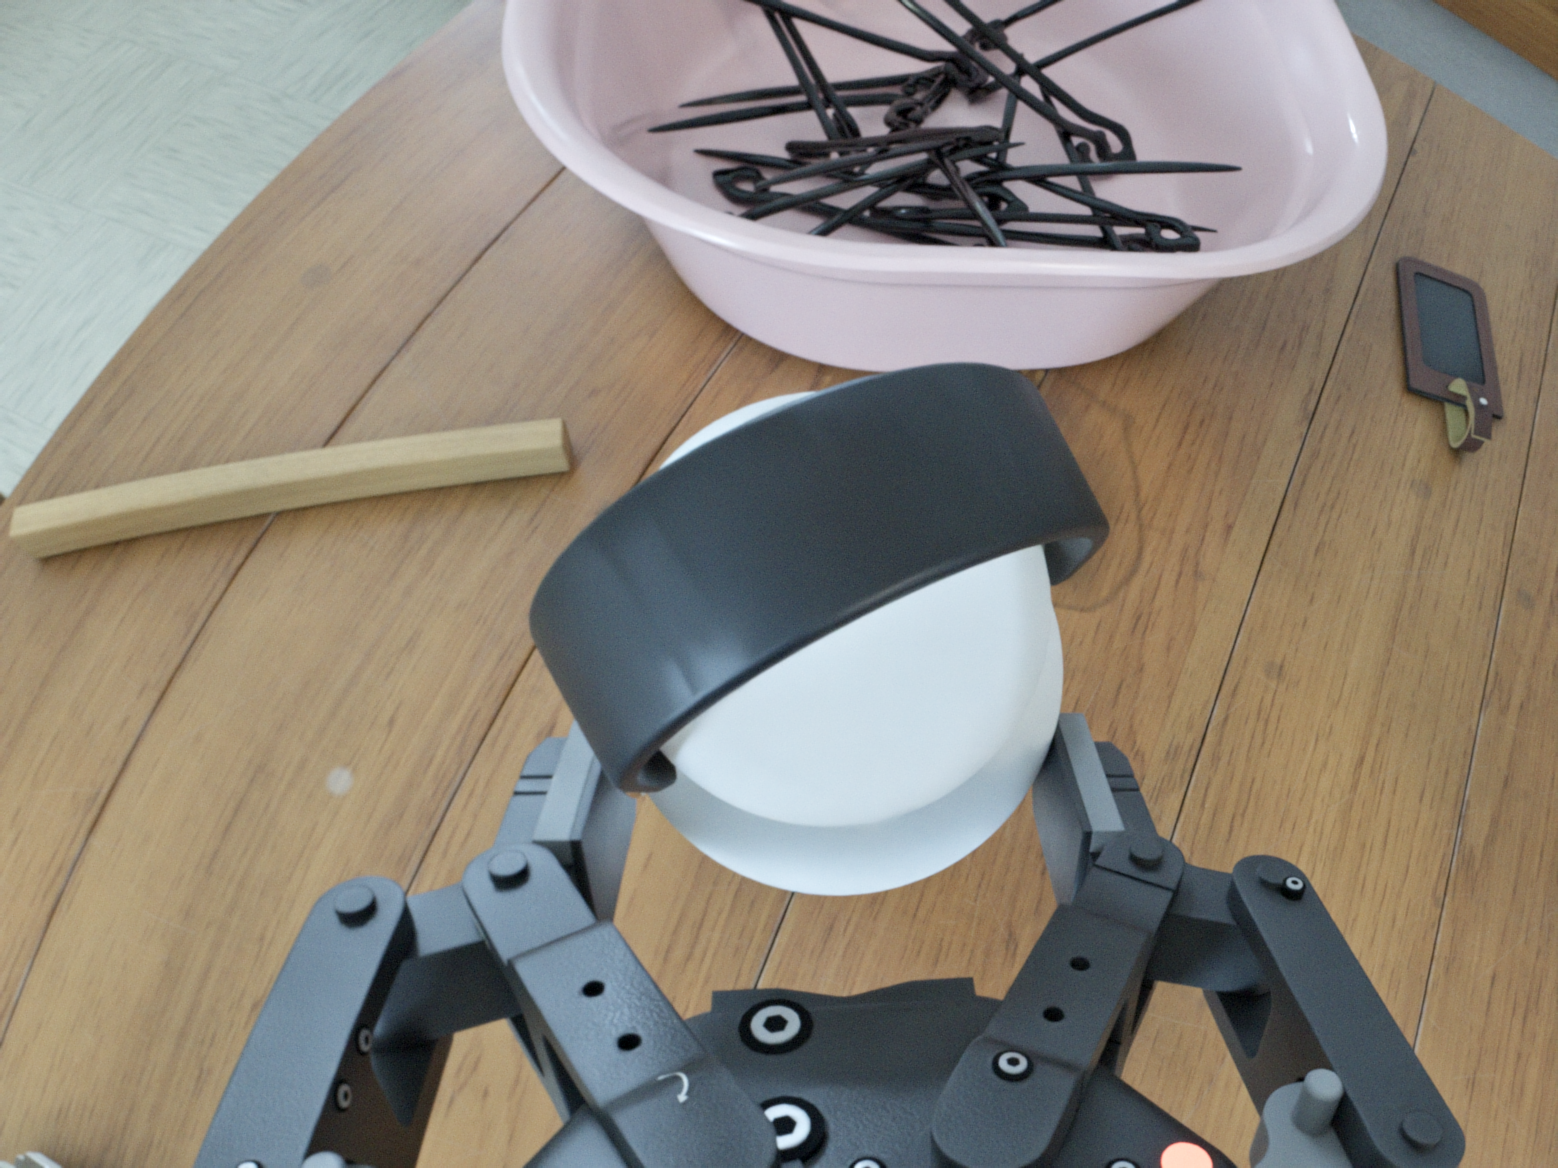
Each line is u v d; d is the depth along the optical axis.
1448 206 0.640
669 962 0.323
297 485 0.276
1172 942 0.149
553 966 0.092
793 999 0.108
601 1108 0.082
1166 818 0.427
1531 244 0.669
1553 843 0.520
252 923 0.252
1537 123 1.146
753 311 0.358
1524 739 0.530
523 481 0.335
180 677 0.253
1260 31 0.470
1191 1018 0.408
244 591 0.271
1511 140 0.704
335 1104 0.076
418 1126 0.095
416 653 0.302
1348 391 0.545
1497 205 0.666
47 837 0.215
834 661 0.096
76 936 0.216
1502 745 0.522
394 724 0.293
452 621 0.311
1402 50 1.091
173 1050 0.228
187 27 0.793
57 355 0.677
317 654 0.283
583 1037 0.087
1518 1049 0.475
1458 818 0.497
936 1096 0.103
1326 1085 0.120
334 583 0.290
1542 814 0.522
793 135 0.427
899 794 0.102
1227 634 0.466
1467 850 0.494
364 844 0.279
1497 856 0.501
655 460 0.363
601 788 0.126
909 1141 0.098
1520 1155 0.459
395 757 0.291
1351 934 0.452
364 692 0.289
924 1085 0.104
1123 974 0.119
